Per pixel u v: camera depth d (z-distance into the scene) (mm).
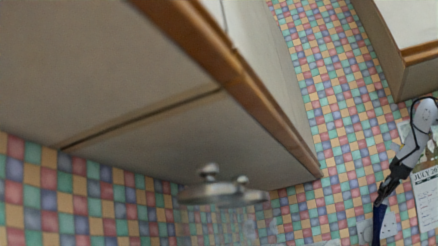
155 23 217
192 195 360
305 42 1217
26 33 184
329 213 985
